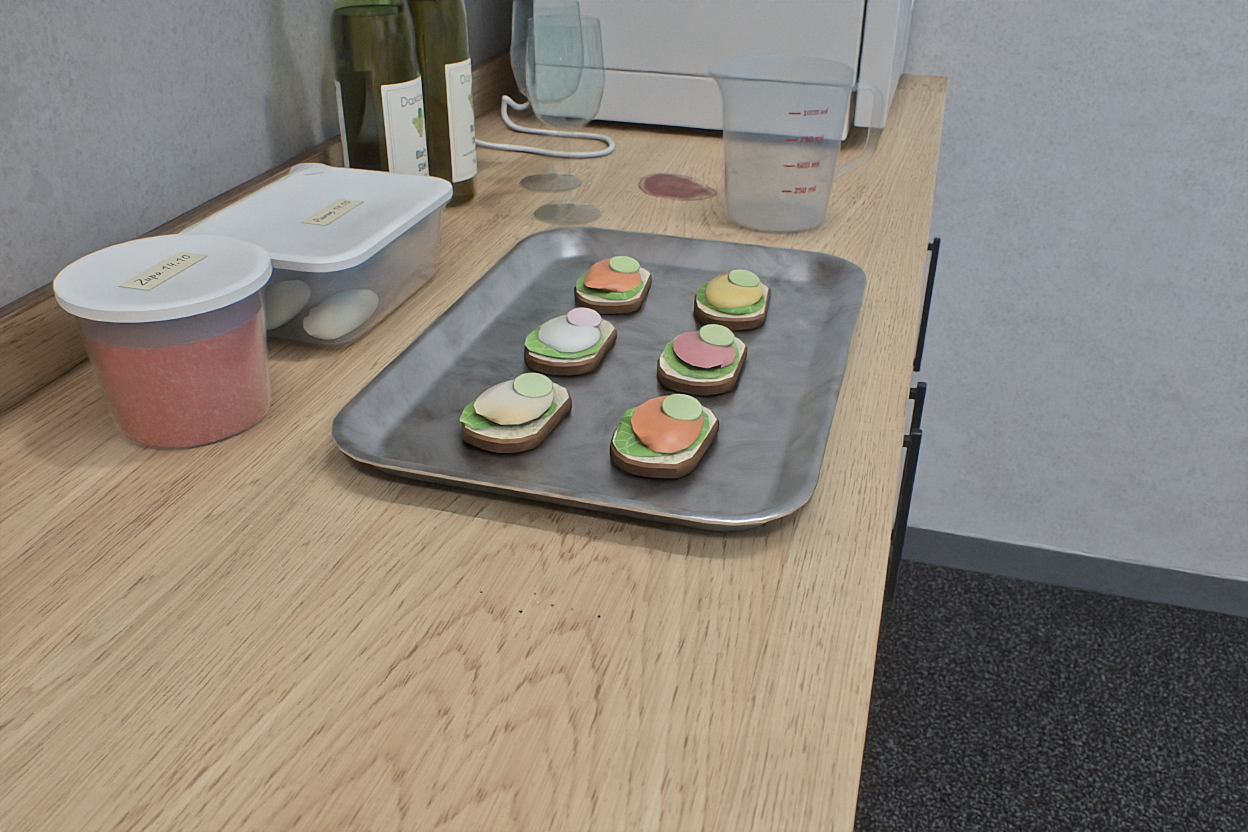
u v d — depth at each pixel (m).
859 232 1.040
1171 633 1.904
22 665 0.509
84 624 0.535
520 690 0.499
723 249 0.942
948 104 1.675
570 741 0.473
